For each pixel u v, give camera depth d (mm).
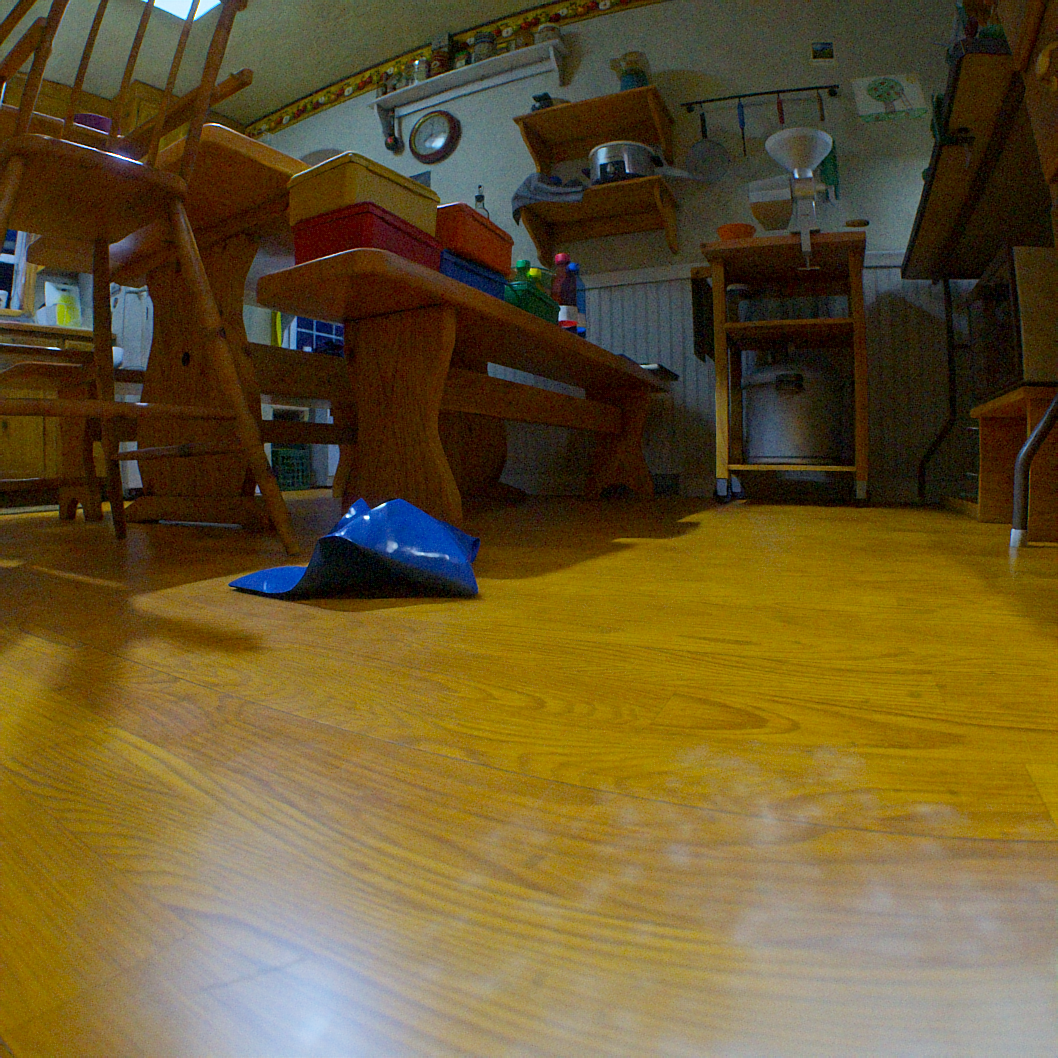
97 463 2952
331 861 178
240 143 980
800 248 1834
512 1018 118
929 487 2092
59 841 167
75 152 617
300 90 3208
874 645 397
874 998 111
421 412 1105
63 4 520
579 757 256
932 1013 102
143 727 269
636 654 403
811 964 127
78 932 127
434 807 215
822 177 2080
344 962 134
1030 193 1182
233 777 228
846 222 1748
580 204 2417
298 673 363
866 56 1983
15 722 255
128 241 1318
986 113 902
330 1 2423
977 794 194
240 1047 102
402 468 1134
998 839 163
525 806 216
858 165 2079
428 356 1089
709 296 2178
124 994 109
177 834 184
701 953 136
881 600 535
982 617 451
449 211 1164
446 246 1176
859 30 1972
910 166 1988
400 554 575
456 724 292
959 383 2011
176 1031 102
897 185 2023
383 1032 112
